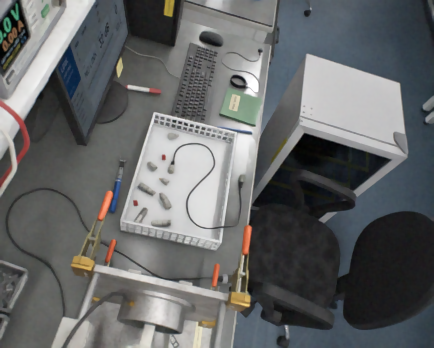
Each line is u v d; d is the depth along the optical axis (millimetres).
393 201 2447
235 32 1867
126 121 1300
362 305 1320
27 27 504
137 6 1402
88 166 1178
